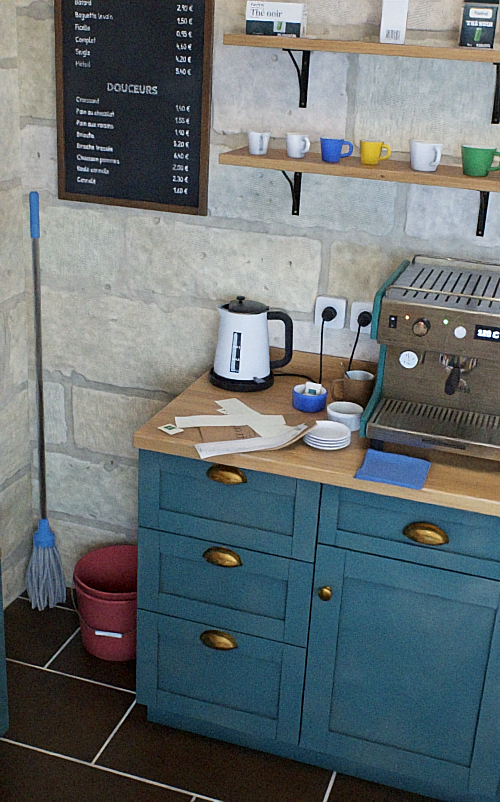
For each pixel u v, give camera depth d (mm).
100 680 2796
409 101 2398
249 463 2184
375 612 2250
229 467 2227
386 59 2383
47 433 3069
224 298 2729
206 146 2573
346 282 2601
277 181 2567
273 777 2473
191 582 2384
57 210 2797
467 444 2127
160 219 2711
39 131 2734
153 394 2910
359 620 2270
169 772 2468
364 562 2206
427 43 2343
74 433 3041
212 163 2605
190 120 2573
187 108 2565
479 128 2369
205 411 2415
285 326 2570
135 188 2686
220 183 2619
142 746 2551
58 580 3112
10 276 2834
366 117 2443
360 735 2378
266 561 2287
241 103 2528
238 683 2442
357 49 2179
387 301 2113
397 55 2158
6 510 3023
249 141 2376
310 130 2494
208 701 2490
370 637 2276
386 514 2157
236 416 2380
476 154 2213
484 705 2232
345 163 2326
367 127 2450
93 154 2691
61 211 2793
